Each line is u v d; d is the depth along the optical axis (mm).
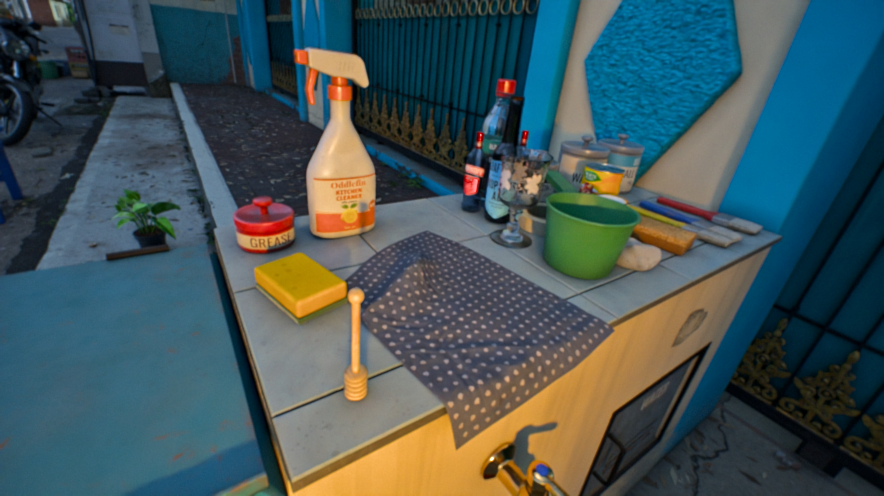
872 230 1019
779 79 768
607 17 1083
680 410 1021
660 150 1005
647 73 991
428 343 404
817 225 1034
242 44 5432
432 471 397
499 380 370
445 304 470
